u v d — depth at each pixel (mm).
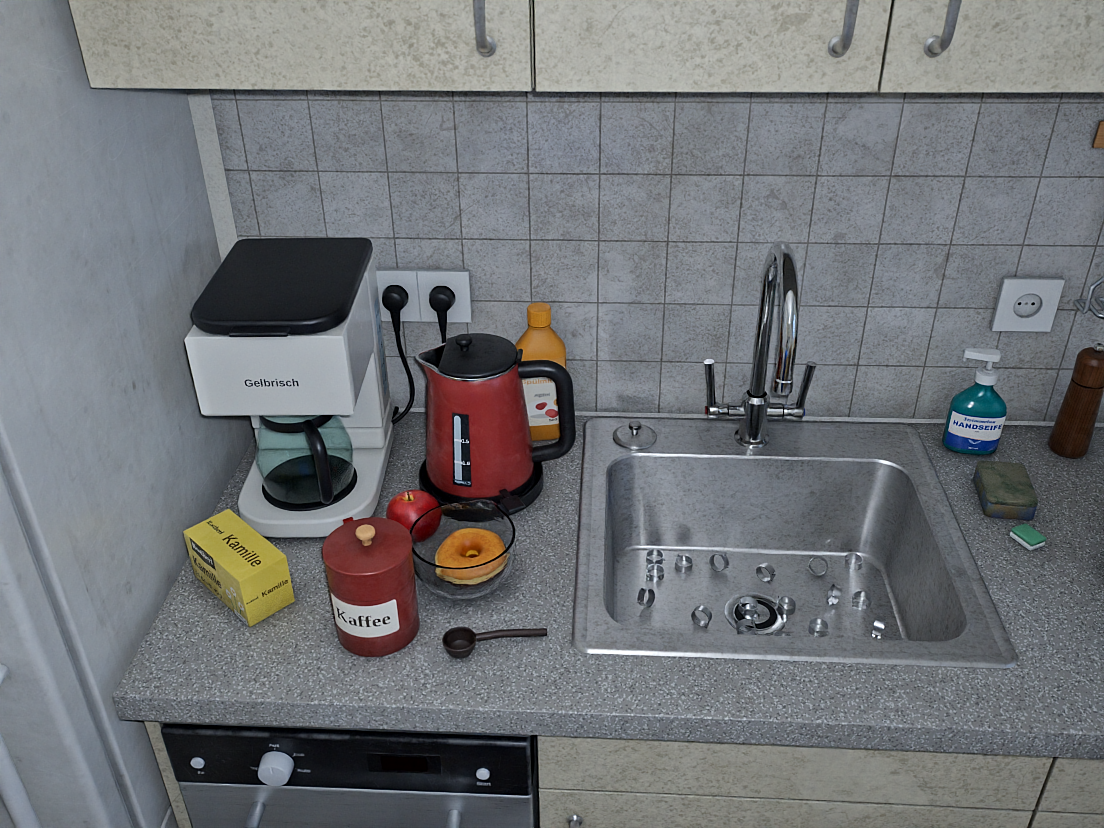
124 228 1209
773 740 1138
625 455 1547
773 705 1139
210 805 1305
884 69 1025
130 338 1229
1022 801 1228
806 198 1433
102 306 1161
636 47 1027
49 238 1049
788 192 1430
